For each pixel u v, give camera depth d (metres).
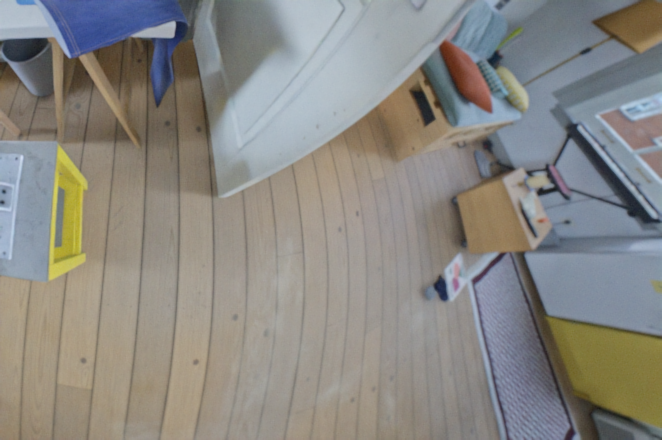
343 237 0.678
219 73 0.920
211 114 1.021
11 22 0.402
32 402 0.414
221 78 0.898
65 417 0.378
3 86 1.261
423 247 0.466
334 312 0.494
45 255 0.415
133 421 0.367
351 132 0.946
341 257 0.630
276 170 0.524
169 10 0.383
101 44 0.367
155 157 0.995
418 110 0.682
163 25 0.371
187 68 1.247
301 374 0.365
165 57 0.662
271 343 0.500
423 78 0.638
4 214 0.454
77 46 0.369
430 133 0.571
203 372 0.483
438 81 0.535
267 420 0.265
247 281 0.675
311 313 0.529
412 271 0.428
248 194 0.867
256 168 0.589
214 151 0.960
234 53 0.776
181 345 0.567
